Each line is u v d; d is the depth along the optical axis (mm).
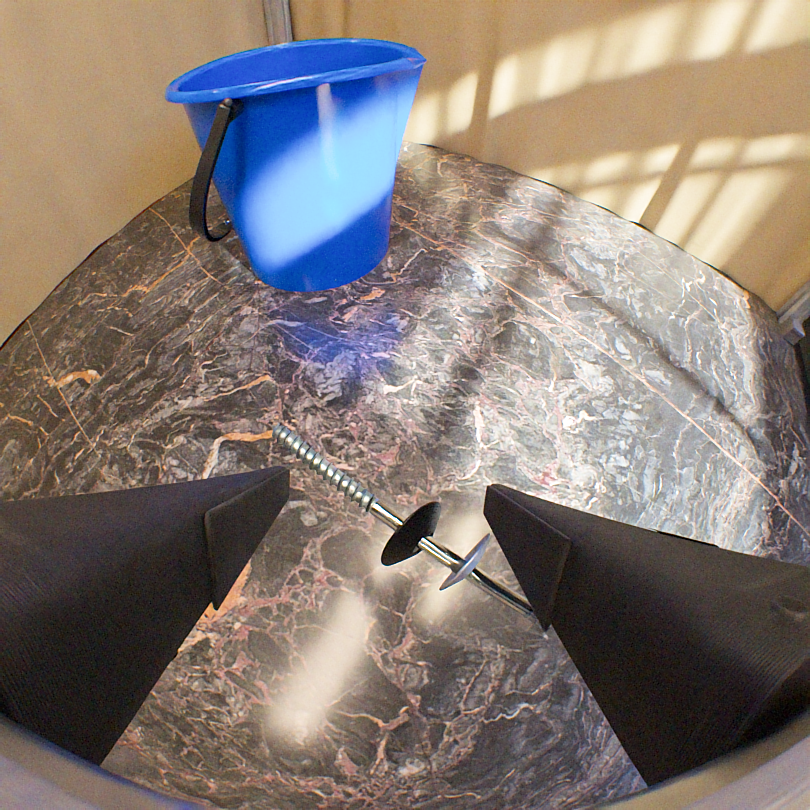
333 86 229
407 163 635
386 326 425
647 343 439
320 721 228
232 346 402
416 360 403
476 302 451
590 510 328
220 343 404
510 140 600
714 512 326
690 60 309
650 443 366
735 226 473
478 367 403
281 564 293
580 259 515
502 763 212
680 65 325
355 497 92
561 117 513
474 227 533
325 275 427
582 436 367
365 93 251
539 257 507
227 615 266
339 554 301
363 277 464
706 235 521
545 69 448
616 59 375
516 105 533
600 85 426
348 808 187
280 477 89
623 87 406
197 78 273
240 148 262
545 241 530
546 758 213
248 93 204
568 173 594
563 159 578
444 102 588
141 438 339
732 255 519
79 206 432
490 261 494
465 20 427
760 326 491
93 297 442
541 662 259
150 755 186
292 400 372
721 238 507
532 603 60
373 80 245
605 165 539
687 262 552
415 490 333
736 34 239
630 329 449
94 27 259
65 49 248
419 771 209
